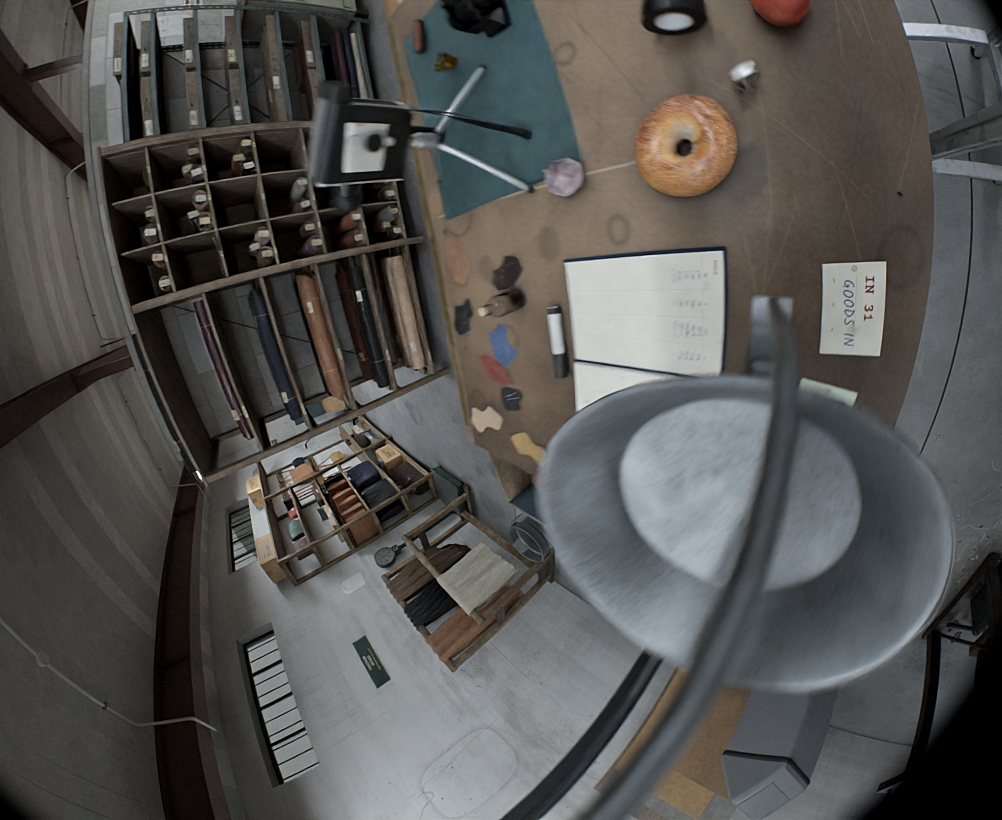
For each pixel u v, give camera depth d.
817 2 0.094
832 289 0.191
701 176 0.245
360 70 1.886
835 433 0.091
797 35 0.129
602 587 0.212
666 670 1.224
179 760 0.538
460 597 1.836
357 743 1.142
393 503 3.313
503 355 0.655
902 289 0.127
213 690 1.346
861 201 0.145
